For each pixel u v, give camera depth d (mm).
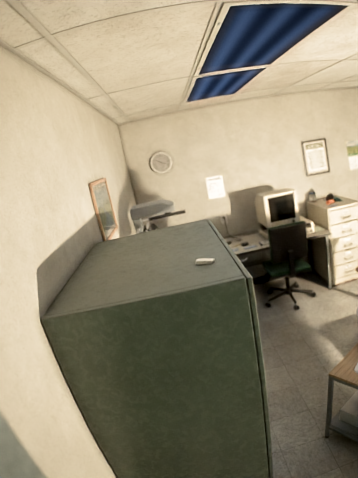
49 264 1078
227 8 1038
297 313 3517
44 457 678
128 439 1038
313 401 2219
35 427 697
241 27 1278
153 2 915
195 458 1081
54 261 1129
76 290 1086
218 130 3970
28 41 956
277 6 1053
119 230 2577
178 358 959
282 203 3681
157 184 4097
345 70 2616
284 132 4013
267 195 3648
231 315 932
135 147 3969
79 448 893
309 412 2123
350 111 3973
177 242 1413
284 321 3429
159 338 938
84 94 1999
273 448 1895
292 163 4117
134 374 966
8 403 624
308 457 1730
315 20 1229
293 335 3138
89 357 944
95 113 2519
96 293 1022
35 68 1236
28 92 1132
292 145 4059
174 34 1270
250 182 4151
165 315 921
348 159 4136
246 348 964
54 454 732
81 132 1925
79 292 1061
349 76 2976
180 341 944
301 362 2709
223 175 4111
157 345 944
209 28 1252
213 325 937
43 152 1218
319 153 4090
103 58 1389
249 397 1014
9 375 669
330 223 3689
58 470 714
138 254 1359
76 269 1351
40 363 838
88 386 971
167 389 987
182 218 4220
